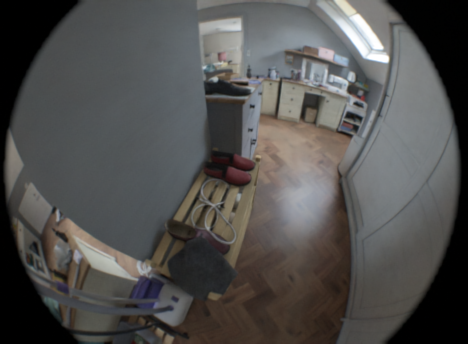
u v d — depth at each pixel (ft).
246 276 2.669
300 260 2.807
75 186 0.550
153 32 0.739
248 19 5.080
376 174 2.442
